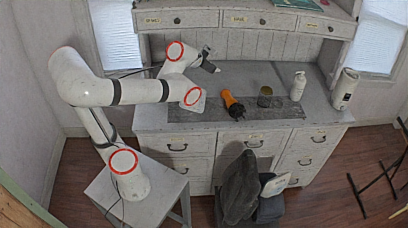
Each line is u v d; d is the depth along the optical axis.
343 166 2.023
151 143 1.287
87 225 1.670
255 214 1.330
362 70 1.850
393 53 1.641
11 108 1.367
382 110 2.206
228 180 1.293
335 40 1.299
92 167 2.051
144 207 0.974
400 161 1.411
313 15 1.019
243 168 1.122
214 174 1.555
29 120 1.617
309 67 1.551
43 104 1.852
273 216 1.216
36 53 1.549
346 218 1.655
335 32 1.090
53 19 1.372
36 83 1.726
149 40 1.446
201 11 1.027
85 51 1.576
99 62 1.678
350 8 1.067
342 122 1.215
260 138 1.296
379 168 1.959
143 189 0.999
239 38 1.460
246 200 1.077
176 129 1.189
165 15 1.034
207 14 1.039
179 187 1.044
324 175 1.975
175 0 1.055
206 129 1.195
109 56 1.668
